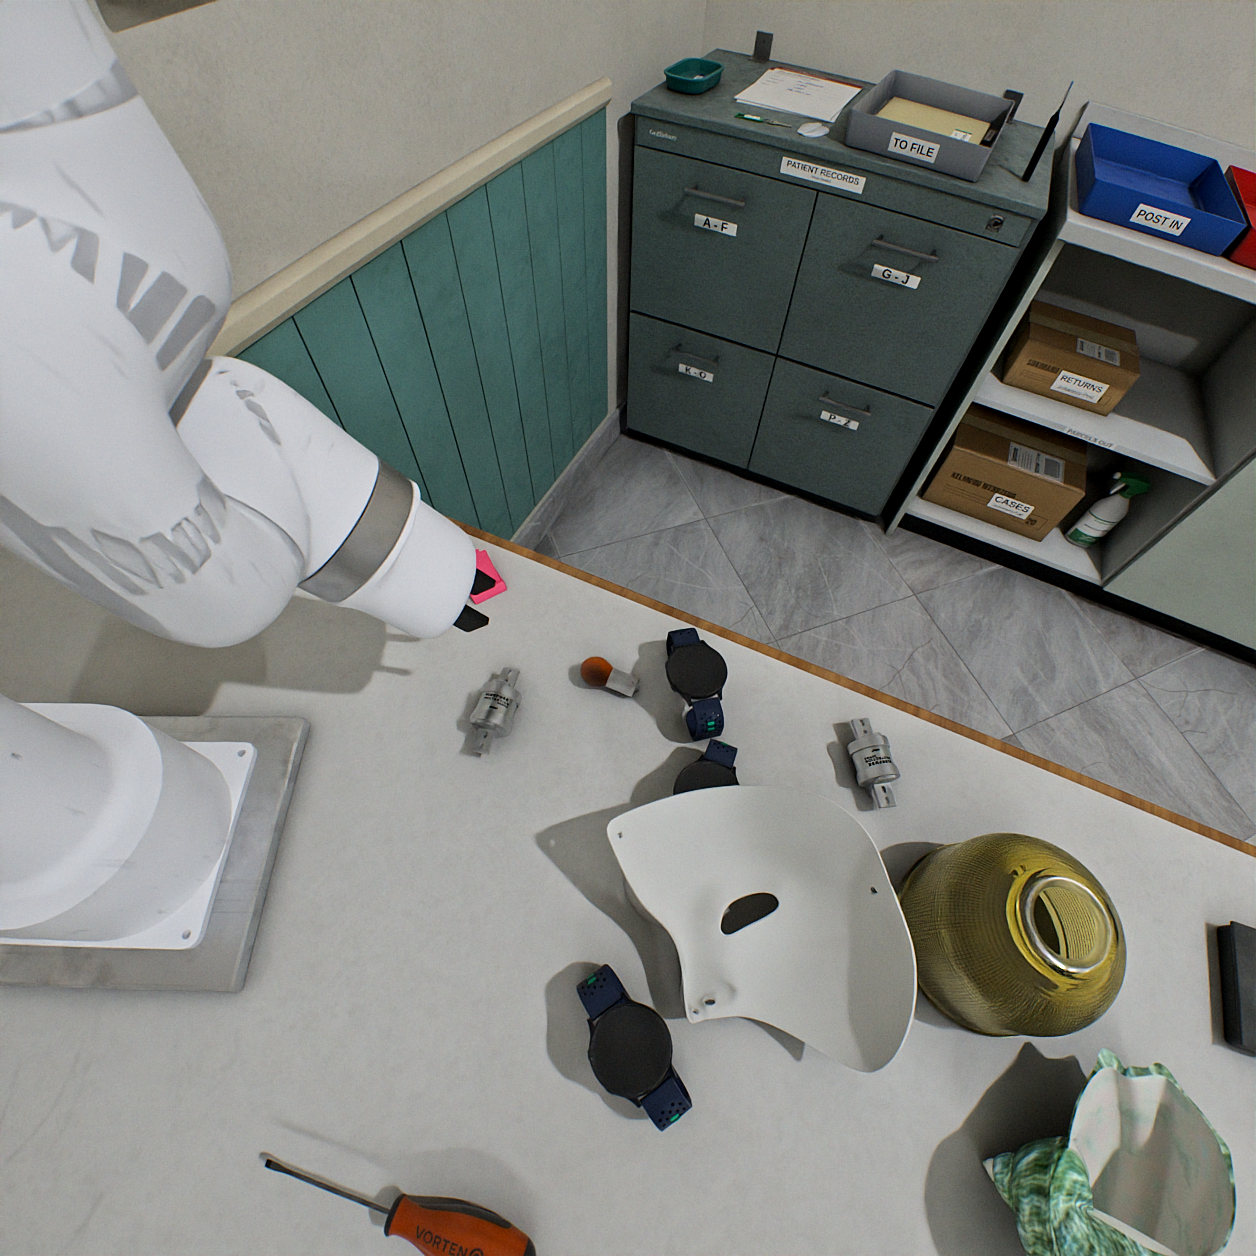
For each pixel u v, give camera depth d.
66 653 0.440
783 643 1.562
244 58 0.546
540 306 1.220
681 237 1.332
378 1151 0.303
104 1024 0.322
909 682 1.523
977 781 0.430
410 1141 0.306
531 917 0.368
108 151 0.142
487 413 1.206
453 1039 0.332
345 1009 0.336
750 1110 0.322
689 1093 0.325
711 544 1.721
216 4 0.502
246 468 0.225
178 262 0.168
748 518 1.781
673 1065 0.332
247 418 0.229
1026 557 1.648
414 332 0.921
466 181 0.870
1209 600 1.476
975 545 1.729
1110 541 1.632
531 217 1.069
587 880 0.381
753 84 1.241
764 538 1.744
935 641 1.593
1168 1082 0.300
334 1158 0.300
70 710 0.327
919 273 1.188
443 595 0.313
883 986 0.312
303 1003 0.336
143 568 0.187
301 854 0.378
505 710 0.412
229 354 0.652
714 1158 0.310
